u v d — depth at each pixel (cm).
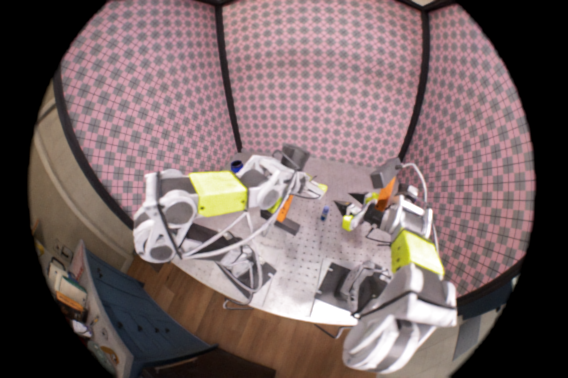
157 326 37.9
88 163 12.9
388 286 10.3
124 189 27.6
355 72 46.1
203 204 16.8
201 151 62.2
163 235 14.6
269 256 43.4
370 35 30.5
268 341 67.0
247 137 87.9
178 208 13.6
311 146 80.4
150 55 20.5
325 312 29.0
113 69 11.0
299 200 62.1
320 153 81.8
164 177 16.1
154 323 38.6
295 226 38.2
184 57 34.1
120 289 39.7
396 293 8.1
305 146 81.5
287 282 38.1
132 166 29.8
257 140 87.6
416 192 22.0
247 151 95.6
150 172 37.5
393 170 23.4
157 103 32.9
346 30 32.9
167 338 33.0
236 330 72.8
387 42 29.4
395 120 53.5
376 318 8.2
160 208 11.8
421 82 33.0
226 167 83.4
